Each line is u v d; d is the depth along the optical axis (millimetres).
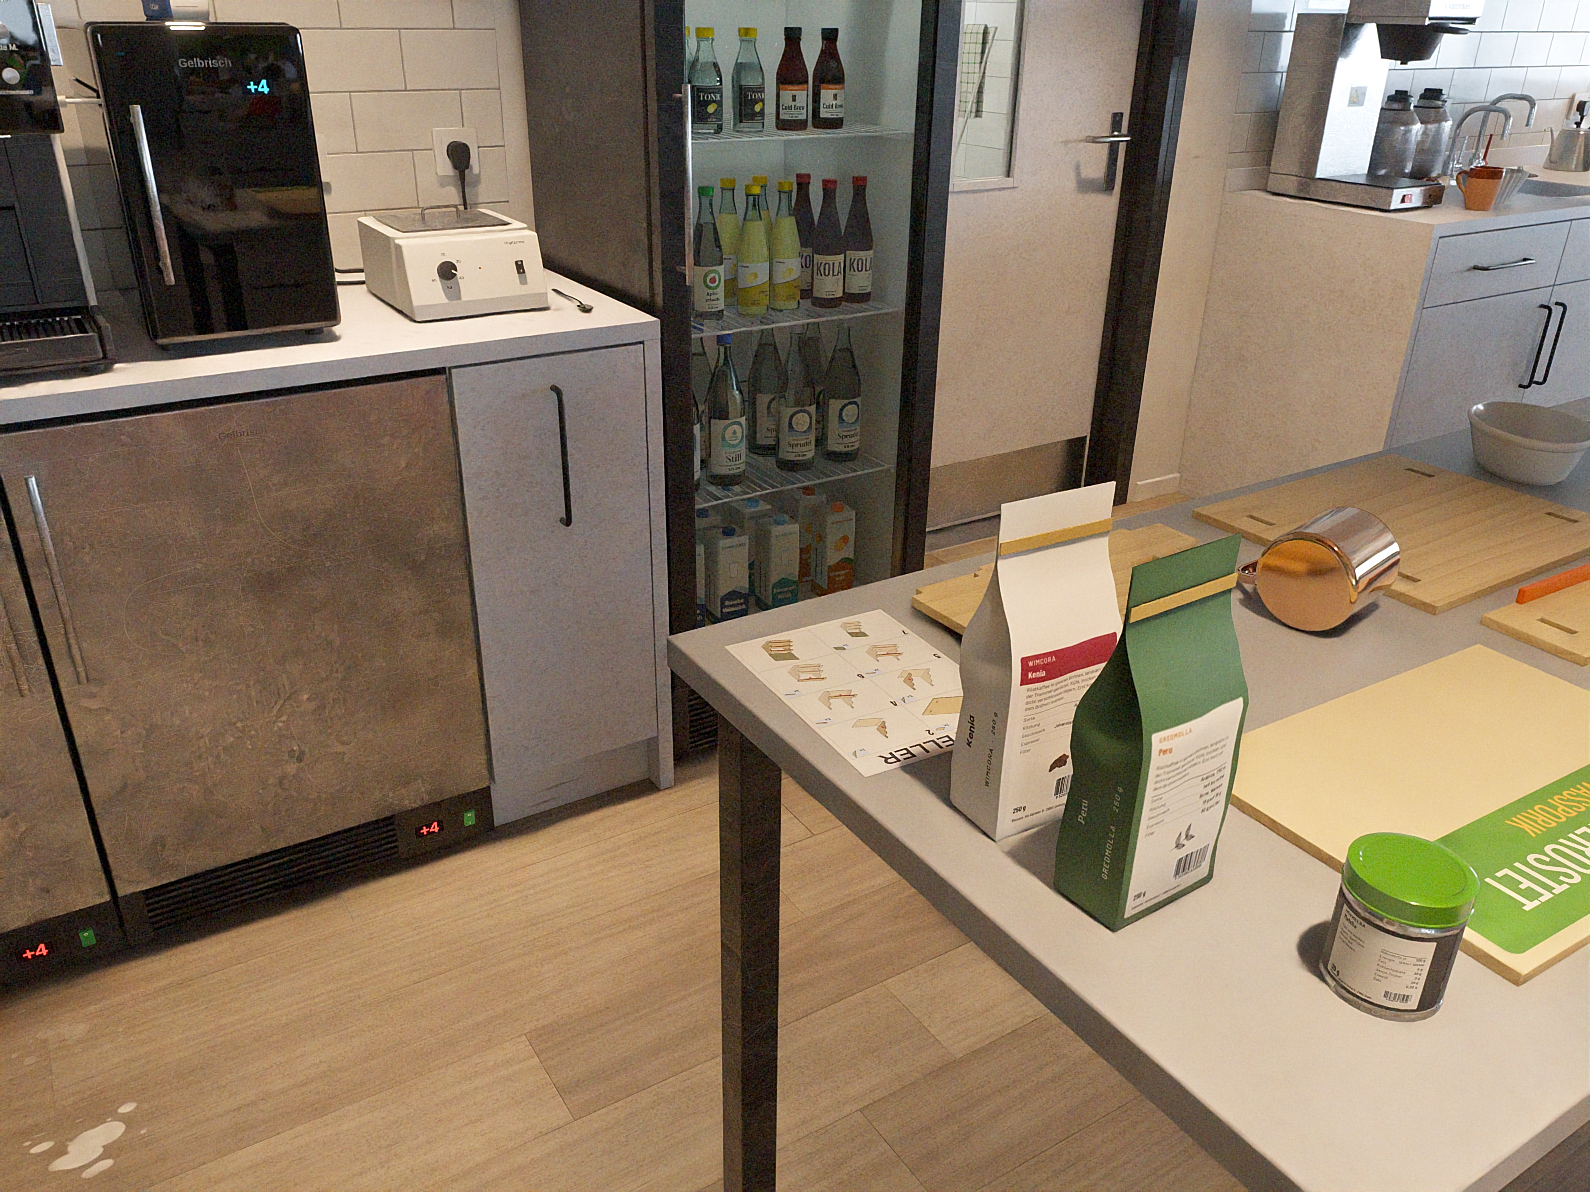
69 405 1609
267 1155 1627
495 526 1995
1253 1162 569
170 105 1629
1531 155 4222
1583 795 808
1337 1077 603
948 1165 1627
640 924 2043
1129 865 673
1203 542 1205
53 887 1840
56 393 1596
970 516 3629
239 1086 1729
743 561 2494
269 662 1886
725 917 1114
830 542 2600
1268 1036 627
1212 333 3657
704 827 2285
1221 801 704
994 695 736
